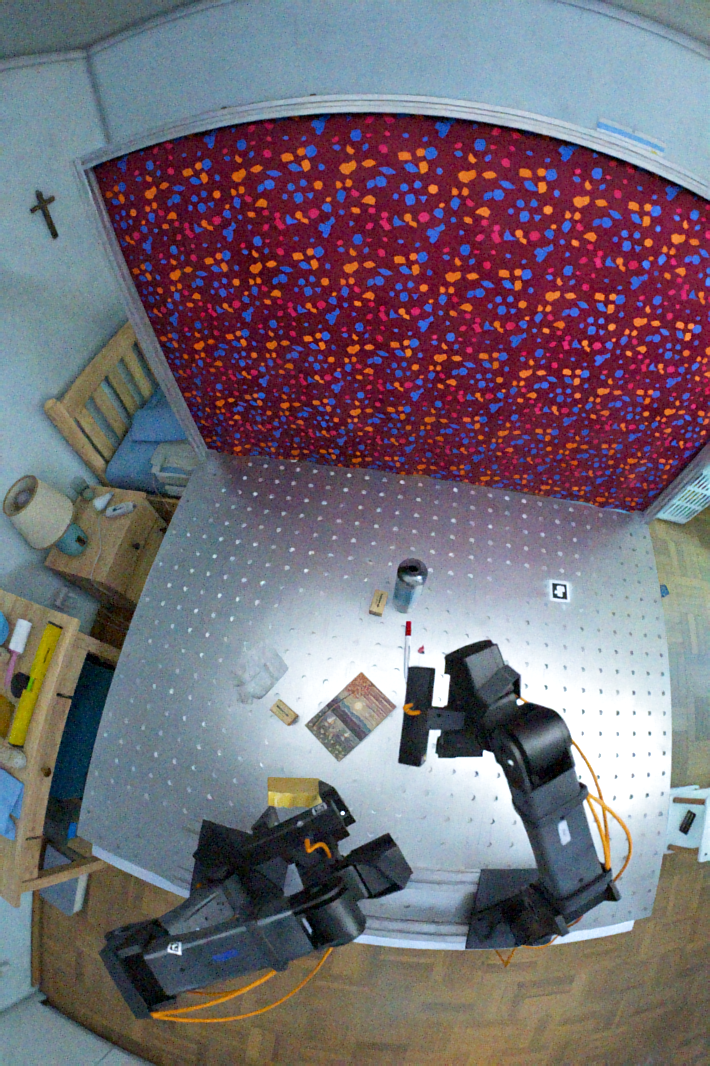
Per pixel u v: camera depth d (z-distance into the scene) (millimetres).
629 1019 678
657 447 777
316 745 750
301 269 587
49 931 926
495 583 919
